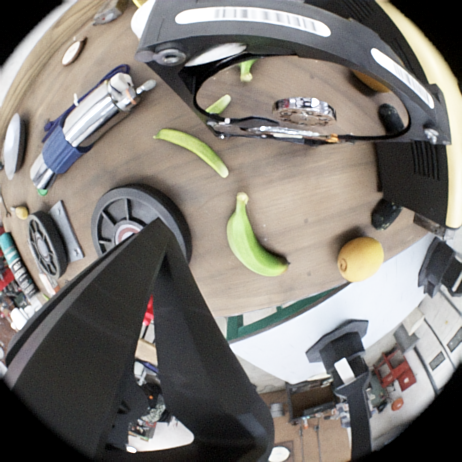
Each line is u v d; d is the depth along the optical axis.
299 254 0.192
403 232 0.173
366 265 0.140
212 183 0.172
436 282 0.195
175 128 0.155
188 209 0.182
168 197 0.175
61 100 0.132
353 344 0.276
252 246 0.167
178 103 0.145
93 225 0.170
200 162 0.165
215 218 0.184
